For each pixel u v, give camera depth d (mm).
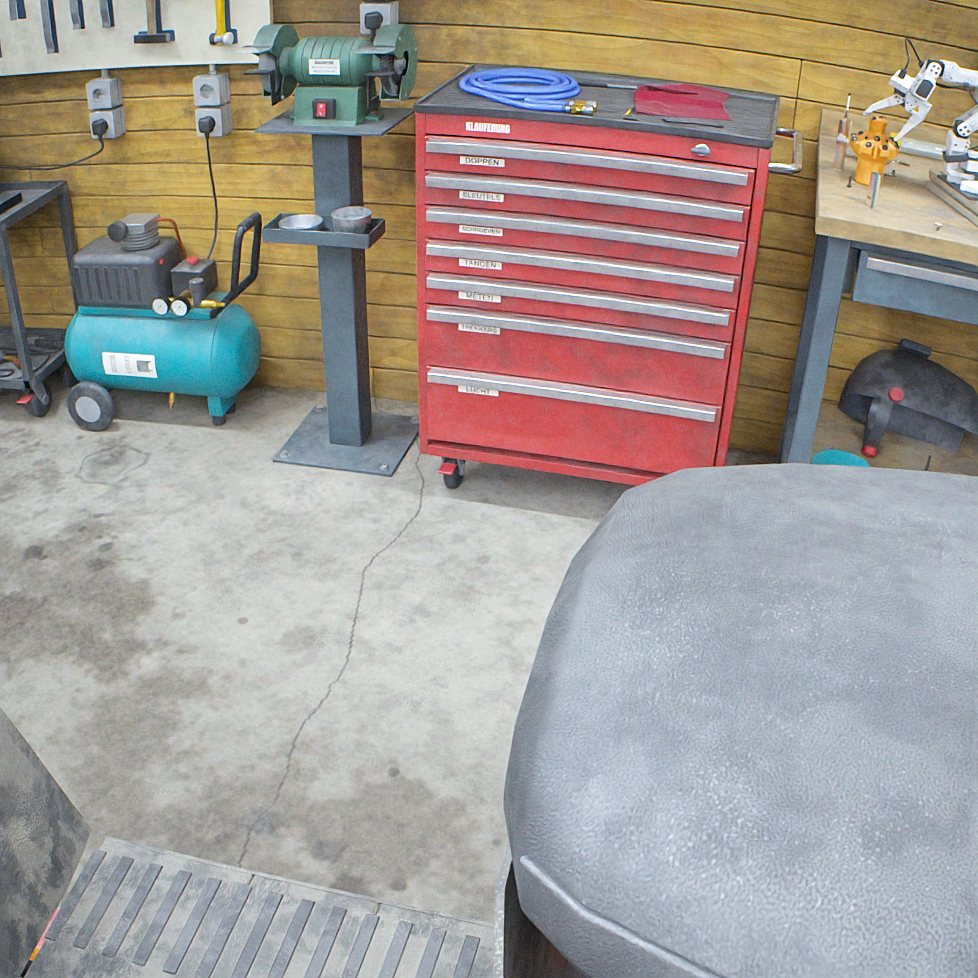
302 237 2359
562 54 2313
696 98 2197
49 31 2386
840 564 365
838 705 323
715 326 2223
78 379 2865
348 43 2141
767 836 297
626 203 2056
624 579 366
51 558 2513
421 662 2286
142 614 2371
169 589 2435
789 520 392
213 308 2639
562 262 2172
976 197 1888
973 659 332
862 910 286
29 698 2175
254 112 2545
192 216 2781
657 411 2360
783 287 2603
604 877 311
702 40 2224
